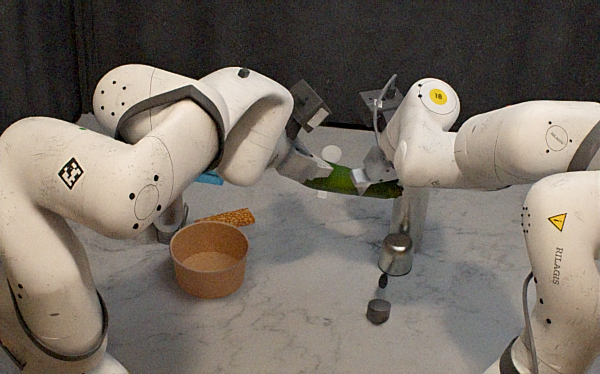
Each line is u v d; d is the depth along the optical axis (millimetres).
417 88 1076
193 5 1884
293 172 1192
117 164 693
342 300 1508
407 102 1083
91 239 1613
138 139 792
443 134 1050
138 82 790
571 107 801
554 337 727
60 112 1917
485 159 851
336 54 1921
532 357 735
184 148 748
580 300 684
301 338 1423
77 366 825
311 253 1615
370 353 1400
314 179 1322
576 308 690
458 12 1832
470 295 1533
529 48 1860
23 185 732
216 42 1919
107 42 1961
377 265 1594
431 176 1037
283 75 1955
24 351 911
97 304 818
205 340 1406
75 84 1980
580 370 745
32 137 730
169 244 1500
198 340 1405
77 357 806
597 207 693
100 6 1903
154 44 1937
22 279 739
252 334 1425
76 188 699
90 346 819
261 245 1627
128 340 1393
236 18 1897
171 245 1498
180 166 749
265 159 1056
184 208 1594
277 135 1054
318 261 1596
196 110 762
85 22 1864
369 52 1910
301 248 1626
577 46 1825
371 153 1205
